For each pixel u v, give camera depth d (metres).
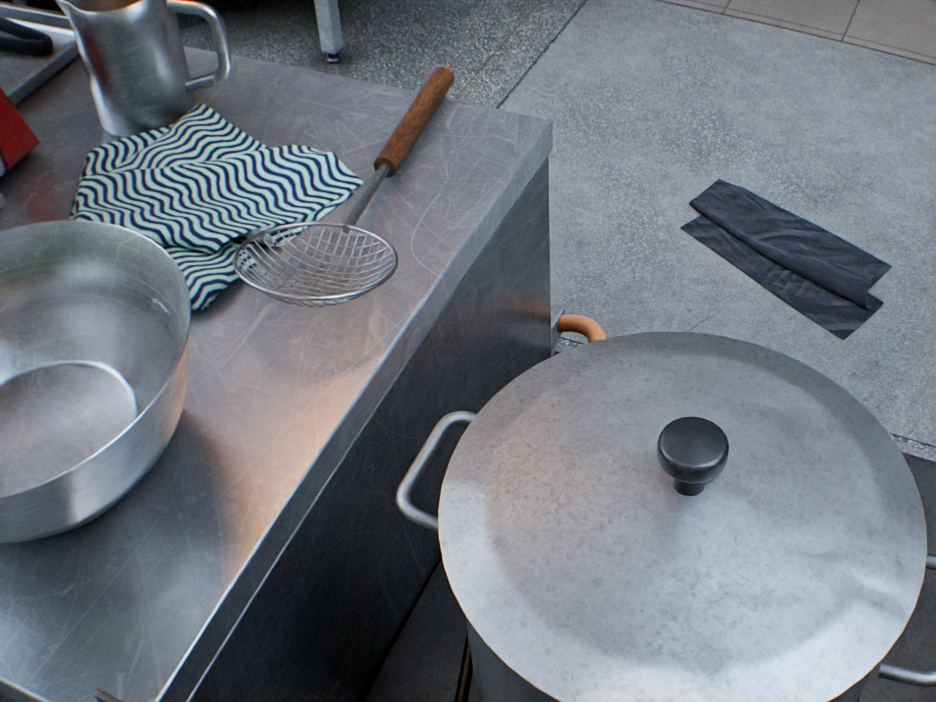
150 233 0.804
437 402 0.884
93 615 0.621
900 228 2.116
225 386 0.742
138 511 0.671
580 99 2.358
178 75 0.916
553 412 0.652
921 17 2.680
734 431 0.642
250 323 0.782
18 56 1.018
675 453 0.578
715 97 2.383
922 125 2.355
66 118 0.950
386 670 0.919
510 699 0.617
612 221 2.091
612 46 2.508
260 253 0.831
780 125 2.324
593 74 2.425
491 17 2.582
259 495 0.684
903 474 0.644
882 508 0.618
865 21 2.646
